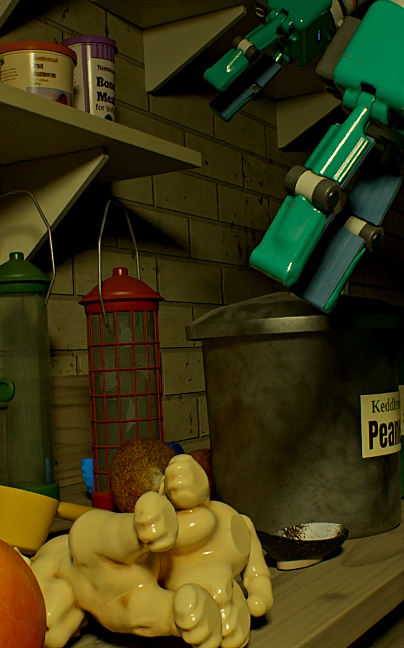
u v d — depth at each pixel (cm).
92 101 119.0
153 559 47.9
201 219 165.5
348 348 76.8
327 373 76.3
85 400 125.7
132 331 93.7
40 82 105.8
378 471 78.0
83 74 119.0
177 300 156.4
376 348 78.3
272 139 194.8
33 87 105.7
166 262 154.0
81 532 48.2
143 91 151.0
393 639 73.4
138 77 149.9
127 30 147.9
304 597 59.1
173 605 45.1
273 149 194.9
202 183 166.7
